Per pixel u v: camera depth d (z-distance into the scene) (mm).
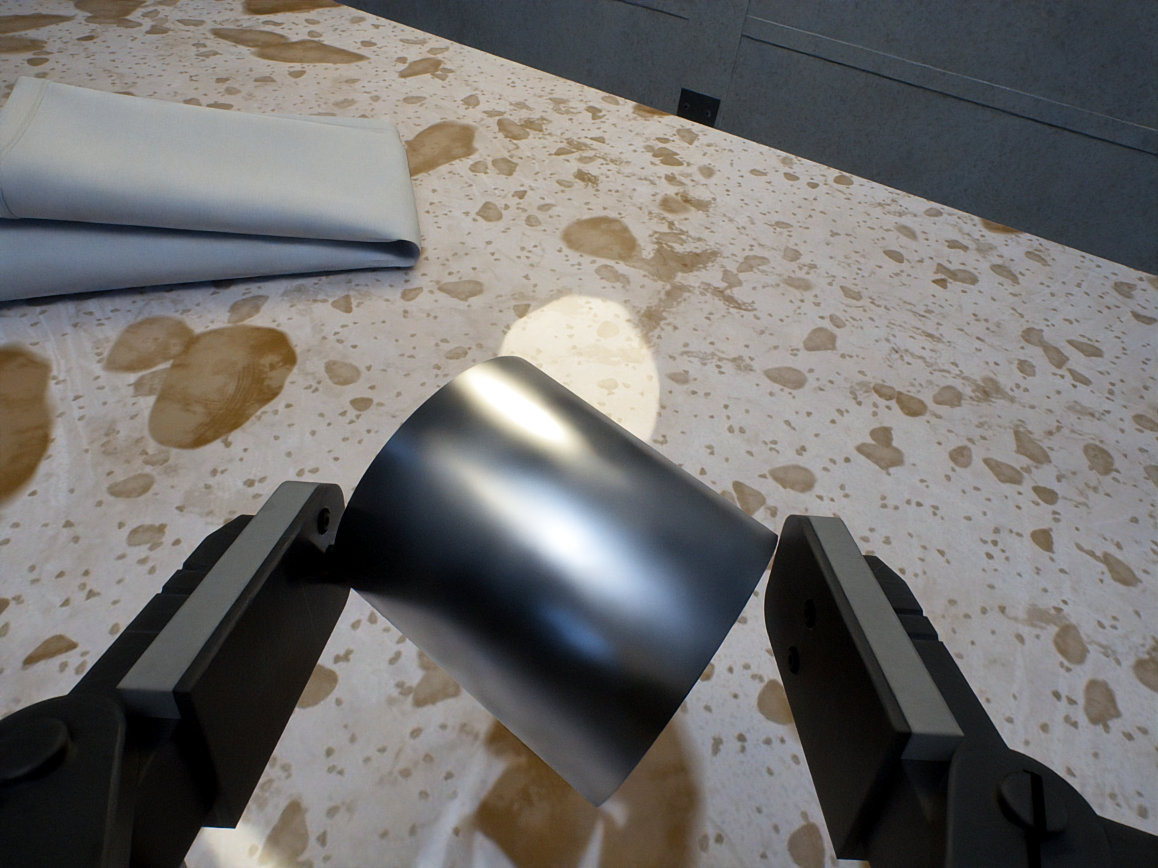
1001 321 387
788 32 833
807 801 209
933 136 830
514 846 195
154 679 58
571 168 460
